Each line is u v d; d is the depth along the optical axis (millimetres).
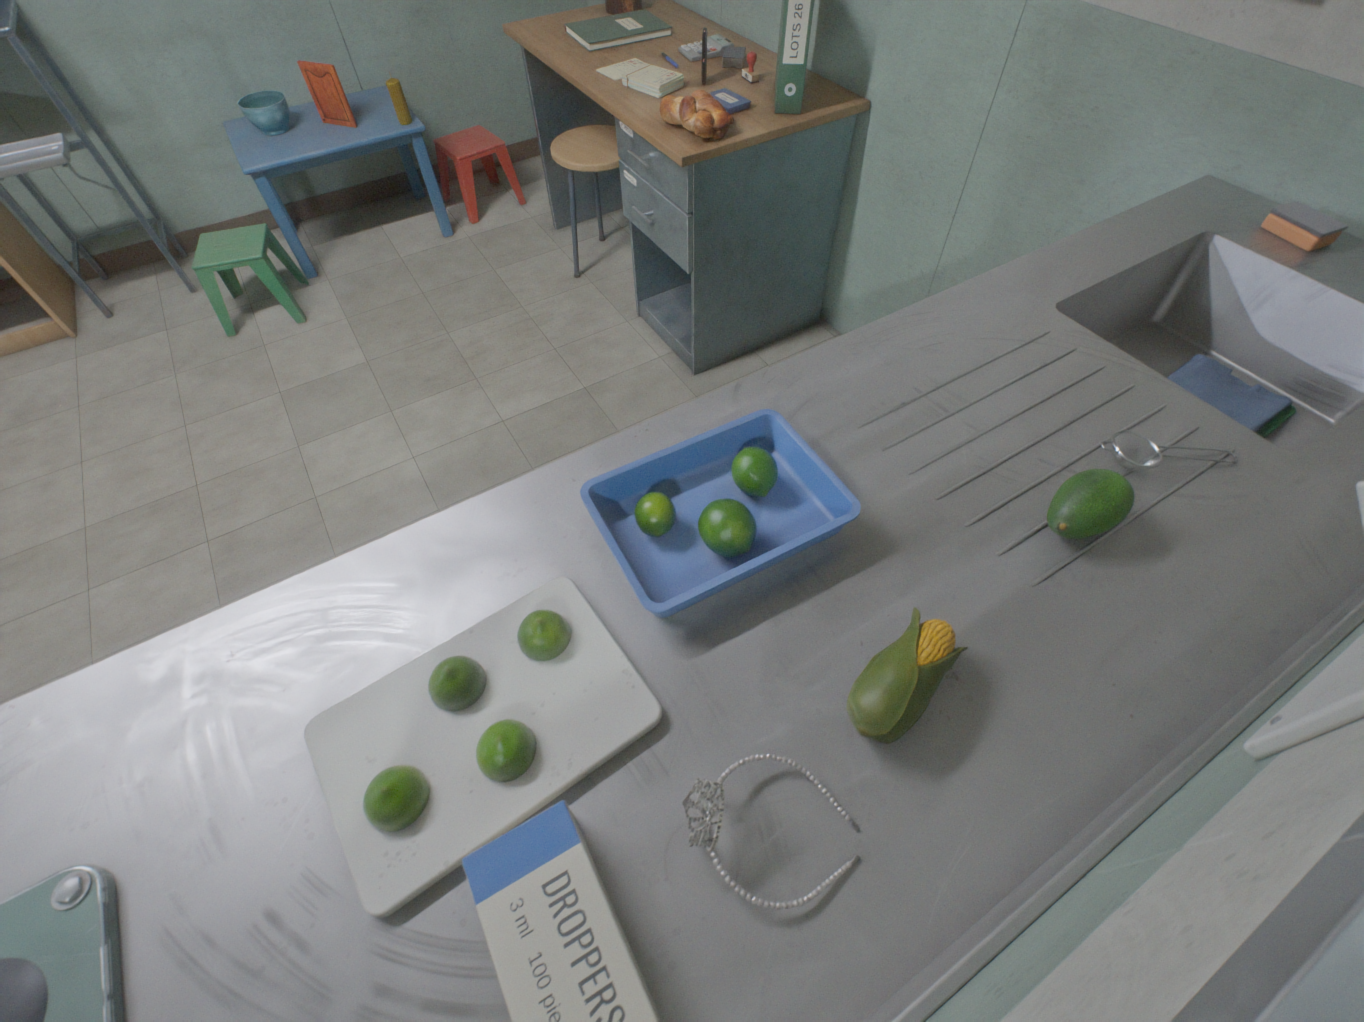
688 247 1829
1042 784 556
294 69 2518
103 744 588
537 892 469
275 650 642
